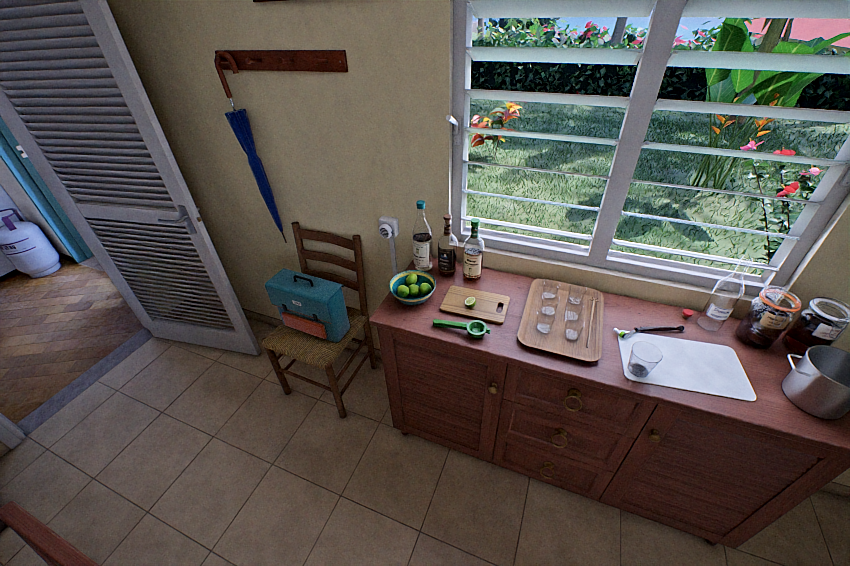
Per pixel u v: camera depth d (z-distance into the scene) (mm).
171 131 1884
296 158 1679
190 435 1978
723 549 1486
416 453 1863
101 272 3231
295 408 2091
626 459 1324
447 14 1129
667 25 975
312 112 1509
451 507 1660
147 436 1980
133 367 2364
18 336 2624
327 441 1929
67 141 1681
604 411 1225
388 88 1333
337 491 1731
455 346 1281
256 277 2364
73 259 3340
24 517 847
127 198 1813
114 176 1775
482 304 1402
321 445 1913
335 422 2014
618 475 1396
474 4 1111
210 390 2206
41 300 2947
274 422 2026
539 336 1278
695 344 1221
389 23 1205
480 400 1462
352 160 1572
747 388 1080
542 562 1483
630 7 1007
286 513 1662
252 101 1588
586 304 1397
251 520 1642
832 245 1092
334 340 1849
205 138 1822
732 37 3156
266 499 1711
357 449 1890
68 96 1550
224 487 1759
